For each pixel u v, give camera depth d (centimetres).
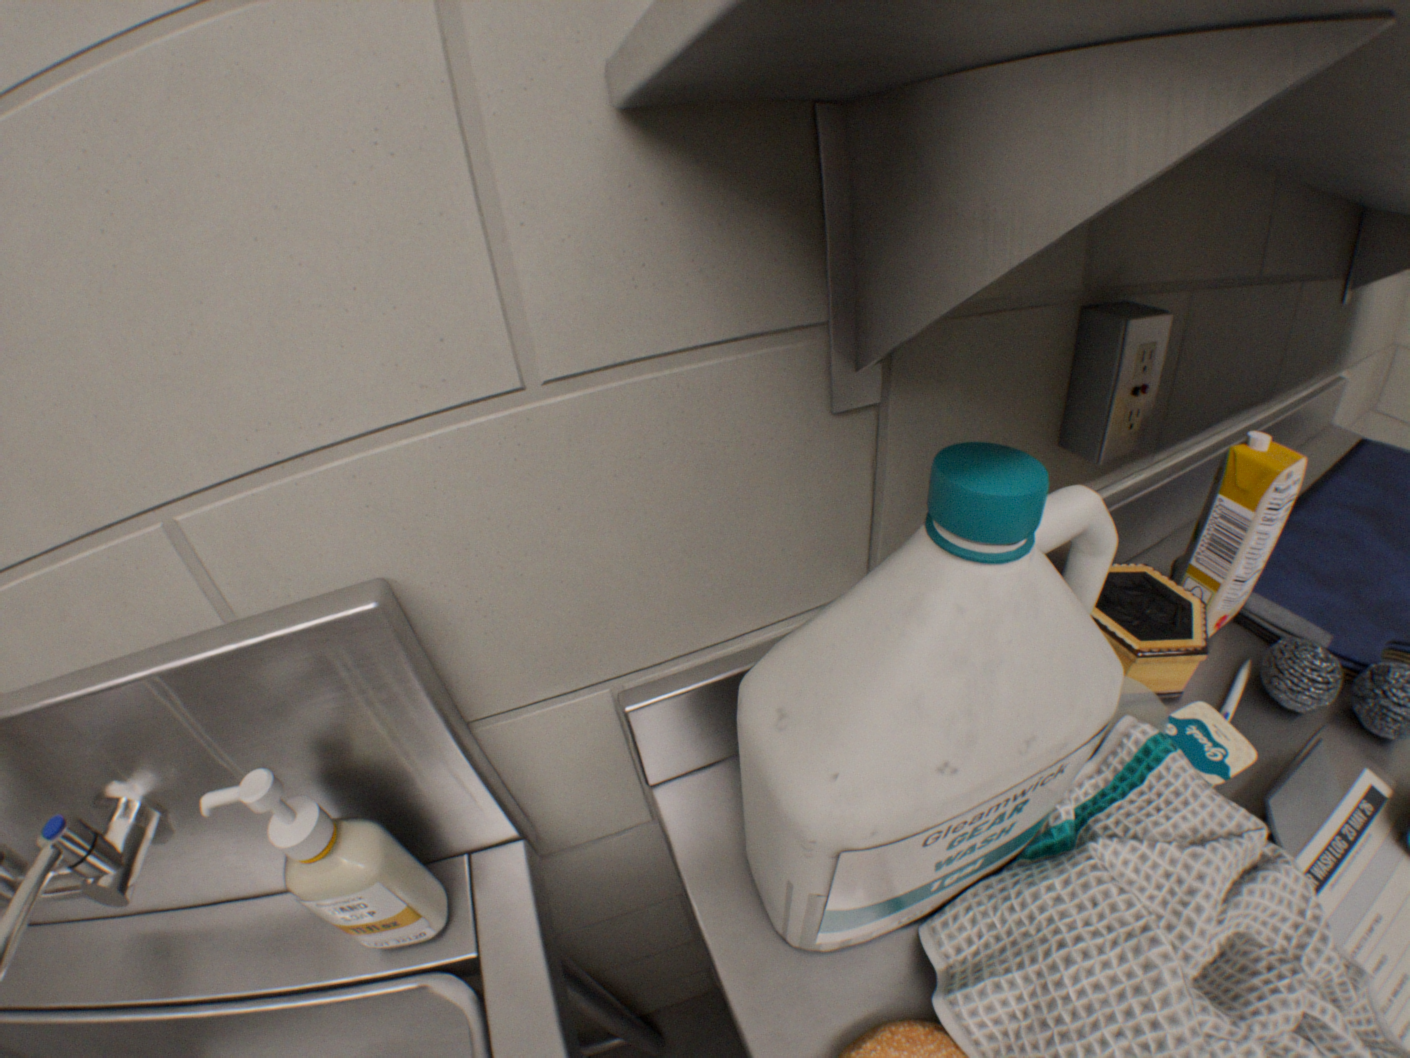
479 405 24.4
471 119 18.3
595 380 25.6
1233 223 34.0
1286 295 43.1
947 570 17.4
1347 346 59.8
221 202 16.5
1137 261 32.4
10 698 20.5
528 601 30.5
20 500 18.0
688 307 25.1
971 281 18.9
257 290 18.7
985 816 19.4
